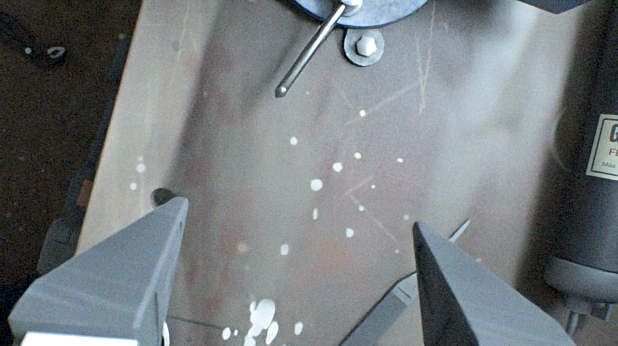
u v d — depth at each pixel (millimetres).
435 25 409
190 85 386
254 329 406
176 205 153
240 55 390
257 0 388
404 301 416
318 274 410
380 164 411
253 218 400
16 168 1191
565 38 425
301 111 399
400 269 419
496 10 415
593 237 385
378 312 414
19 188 1195
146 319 111
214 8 384
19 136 1187
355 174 409
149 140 385
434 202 419
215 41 386
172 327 397
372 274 417
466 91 416
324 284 412
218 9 385
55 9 1177
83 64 1195
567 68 427
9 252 1202
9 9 1164
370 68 404
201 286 398
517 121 424
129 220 387
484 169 423
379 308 414
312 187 405
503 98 421
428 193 418
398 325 423
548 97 426
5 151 1185
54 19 1179
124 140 382
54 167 1202
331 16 363
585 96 431
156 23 379
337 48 399
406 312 423
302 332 412
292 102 398
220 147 392
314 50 364
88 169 940
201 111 389
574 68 428
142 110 383
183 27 382
